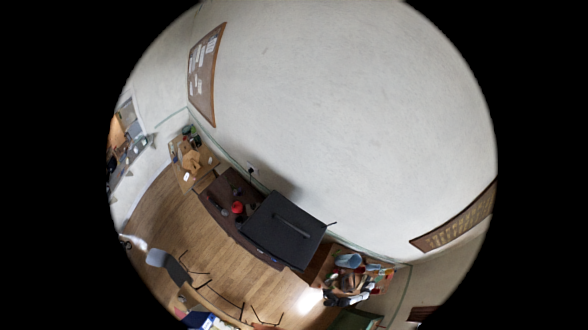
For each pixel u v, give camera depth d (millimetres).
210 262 737
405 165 248
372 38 83
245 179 956
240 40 185
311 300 790
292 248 346
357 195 424
